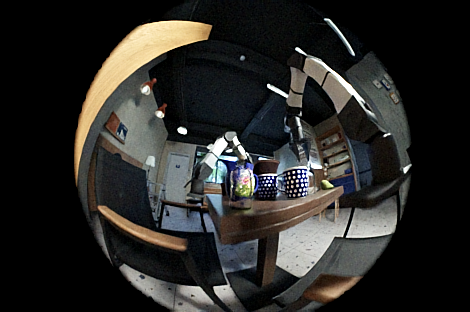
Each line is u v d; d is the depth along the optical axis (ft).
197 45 2.470
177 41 0.663
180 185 10.266
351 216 0.698
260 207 0.549
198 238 1.355
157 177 8.828
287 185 0.878
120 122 2.284
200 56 3.279
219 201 0.839
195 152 12.188
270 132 13.442
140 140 5.060
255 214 0.394
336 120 6.708
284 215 0.449
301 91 0.937
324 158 7.723
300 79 0.790
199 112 9.508
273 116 10.288
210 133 11.878
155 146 7.977
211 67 4.870
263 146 15.428
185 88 6.259
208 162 1.446
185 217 5.867
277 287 0.629
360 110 0.184
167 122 9.509
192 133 11.615
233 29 2.090
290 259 1.681
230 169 0.974
